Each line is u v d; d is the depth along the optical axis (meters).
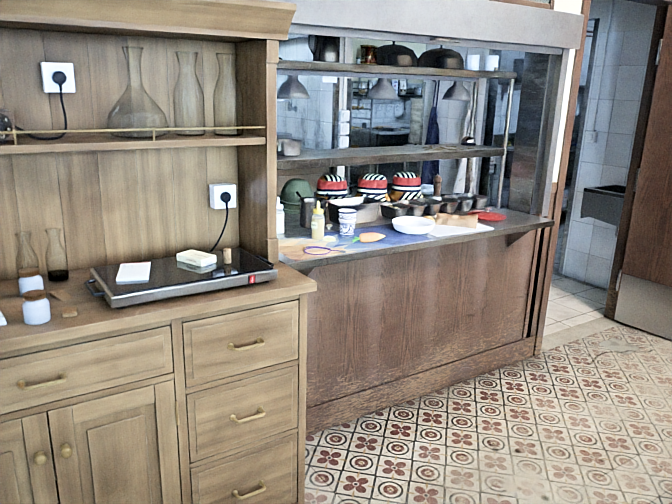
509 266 3.143
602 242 4.669
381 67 2.560
